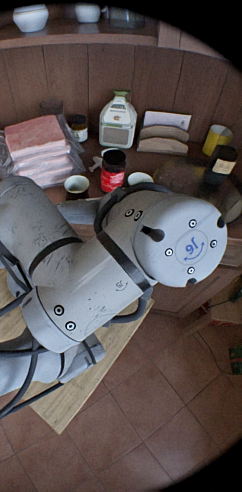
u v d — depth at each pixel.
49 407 0.445
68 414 0.436
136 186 0.198
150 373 1.205
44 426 1.107
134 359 1.253
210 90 0.657
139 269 0.154
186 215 0.129
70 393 0.457
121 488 0.914
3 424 1.121
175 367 1.207
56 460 1.016
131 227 0.158
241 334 1.257
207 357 1.215
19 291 0.372
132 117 0.722
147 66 0.651
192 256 0.139
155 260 0.137
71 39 0.422
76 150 0.848
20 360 0.269
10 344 0.283
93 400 1.159
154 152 0.807
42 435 1.084
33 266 0.189
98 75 0.713
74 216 0.302
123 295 0.162
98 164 0.762
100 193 0.715
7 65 0.734
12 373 0.256
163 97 0.724
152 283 0.166
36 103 0.847
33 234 0.194
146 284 0.164
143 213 0.148
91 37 0.411
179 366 1.208
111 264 0.157
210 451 0.951
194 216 0.130
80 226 0.760
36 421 1.122
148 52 0.613
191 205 0.128
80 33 0.409
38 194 0.225
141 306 0.196
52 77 0.748
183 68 0.625
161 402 1.121
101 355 0.330
